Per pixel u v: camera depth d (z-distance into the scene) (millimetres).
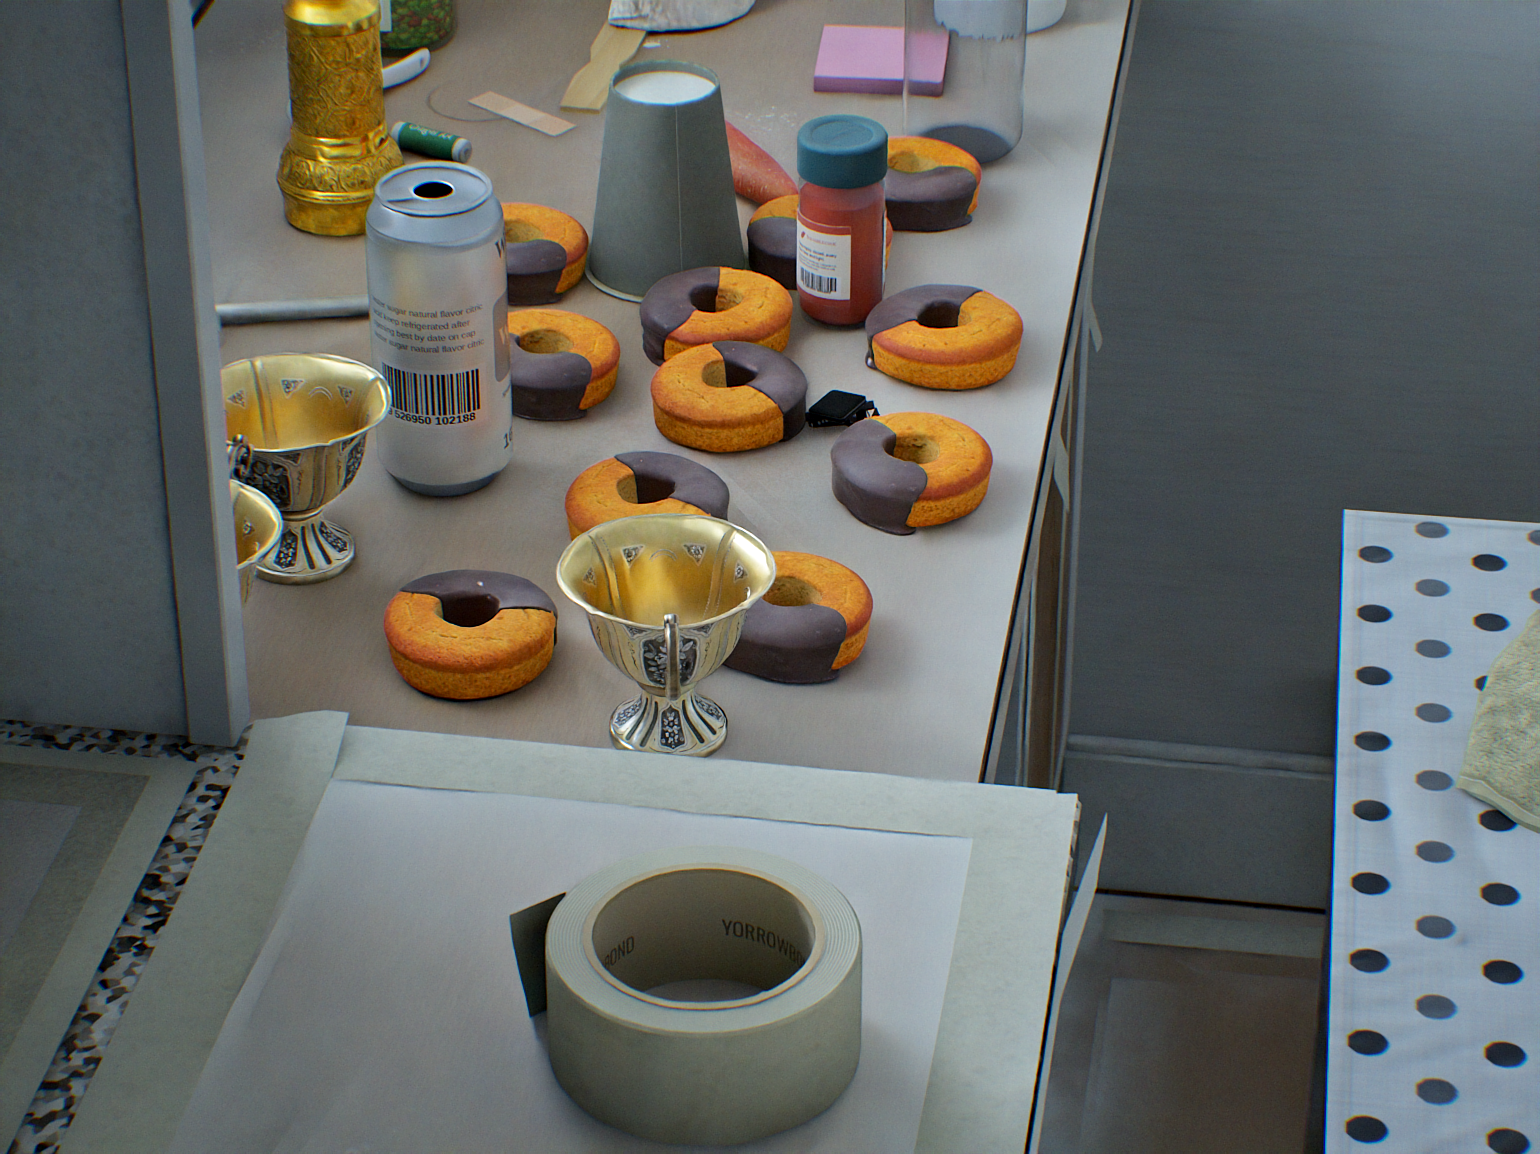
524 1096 1304
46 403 1422
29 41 1345
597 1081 1282
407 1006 1346
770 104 2279
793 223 2084
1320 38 2572
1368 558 1978
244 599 1701
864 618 1752
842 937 1300
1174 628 2830
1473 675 1884
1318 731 2857
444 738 1487
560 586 1654
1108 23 2381
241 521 1721
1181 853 2914
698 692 1739
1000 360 1977
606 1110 1286
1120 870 2931
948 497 1852
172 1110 1296
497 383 1862
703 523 1702
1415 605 1939
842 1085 1302
